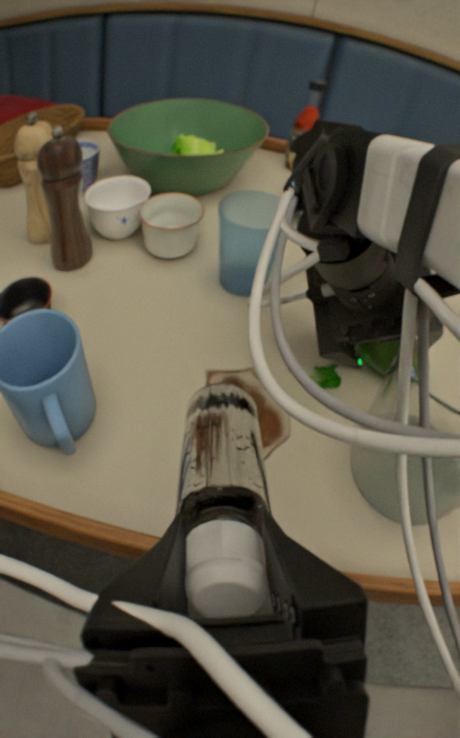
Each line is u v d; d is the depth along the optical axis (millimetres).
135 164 517
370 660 977
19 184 576
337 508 394
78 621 311
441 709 317
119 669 98
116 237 518
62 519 315
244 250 556
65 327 341
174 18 878
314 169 239
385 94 1040
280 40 930
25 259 487
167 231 472
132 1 859
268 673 102
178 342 458
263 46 952
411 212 172
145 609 115
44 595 911
